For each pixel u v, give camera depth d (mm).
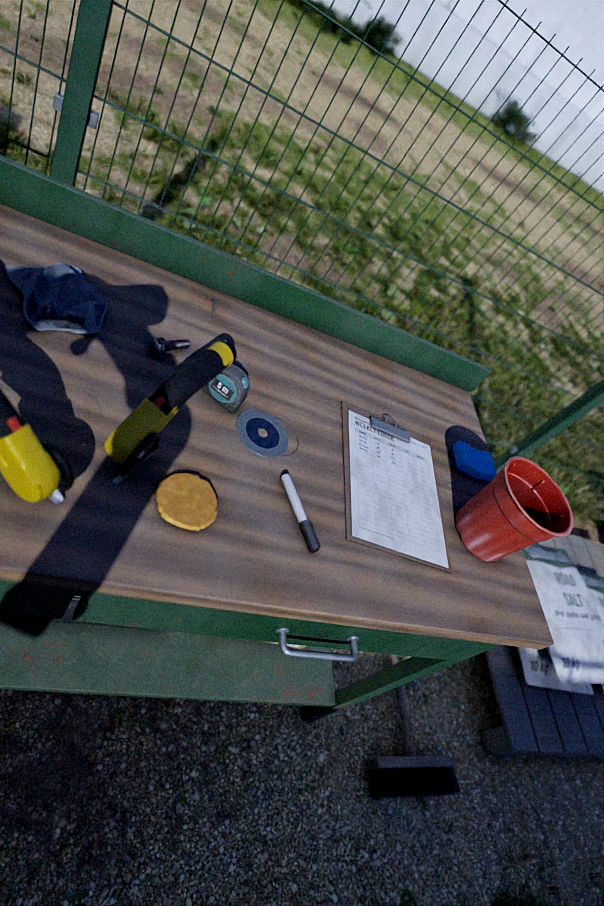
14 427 584
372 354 1246
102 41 1179
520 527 926
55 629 1217
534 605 1036
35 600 710
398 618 847
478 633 918
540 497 1032
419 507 1018
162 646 1317
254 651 1431
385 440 1080
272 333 1097
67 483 643
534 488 1033
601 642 1980
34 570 614
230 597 721
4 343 763
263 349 1053
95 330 856
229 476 835
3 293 811
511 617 983
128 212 946
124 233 970
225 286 1077
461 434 1249
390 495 995
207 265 1035
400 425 1144
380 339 1218
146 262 1021
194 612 781
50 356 790
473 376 1337
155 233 974
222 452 855
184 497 758
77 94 1256
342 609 802
